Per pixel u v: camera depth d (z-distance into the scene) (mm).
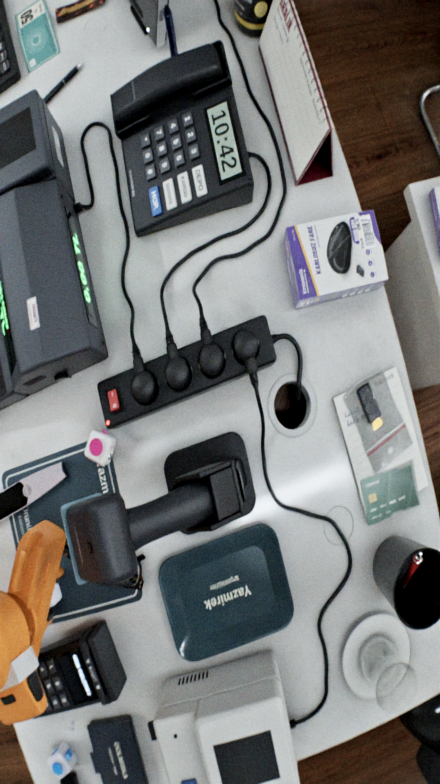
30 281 522
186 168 598
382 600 593
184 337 626
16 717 423
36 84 663
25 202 534
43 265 532
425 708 769
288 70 572
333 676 588
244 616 595
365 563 598
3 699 417
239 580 599
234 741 465
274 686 495
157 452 617
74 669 555
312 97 529
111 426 580
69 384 627
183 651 585
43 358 514
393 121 1404
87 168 642
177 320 628
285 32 553
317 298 591
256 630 587
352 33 1432
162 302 601
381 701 582
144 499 613
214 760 465
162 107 610
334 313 622
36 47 665
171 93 581
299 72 544
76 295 542
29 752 591
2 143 535
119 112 594
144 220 612
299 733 583
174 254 634
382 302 621
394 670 574
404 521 600
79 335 536
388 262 1204
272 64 613
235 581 599
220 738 467
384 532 600
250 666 558
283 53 573
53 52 665
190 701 514
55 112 657
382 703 582
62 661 558
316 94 518
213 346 559
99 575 380
